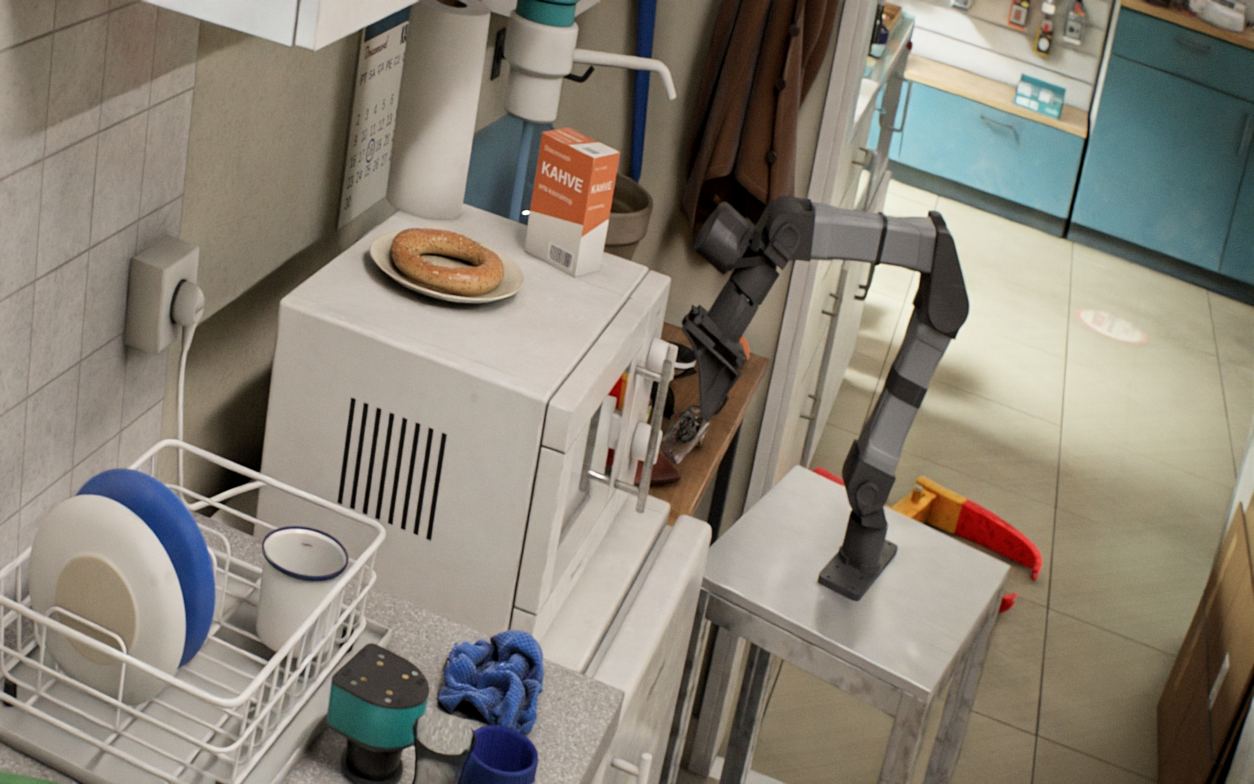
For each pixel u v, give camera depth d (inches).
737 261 98.83
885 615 99.68
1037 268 264.56
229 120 79.71
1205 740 133.94
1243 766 121.57
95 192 68.62
